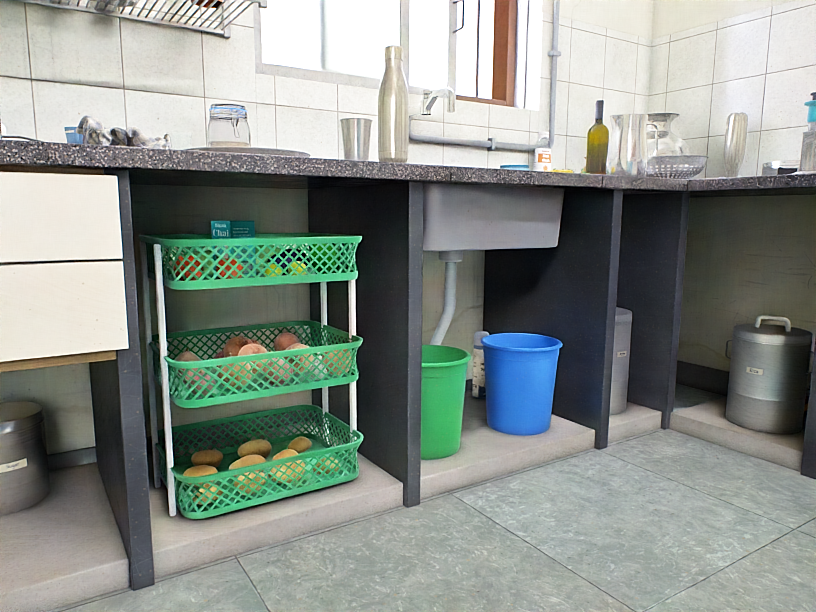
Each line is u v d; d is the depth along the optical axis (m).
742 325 1.938
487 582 1.178
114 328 1.046
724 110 2.326
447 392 1.587
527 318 2.059
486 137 2.159
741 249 2.320
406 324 1.408
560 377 1.953
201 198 1.664
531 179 1.504
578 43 2.338
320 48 1.871
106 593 1.135
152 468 1.556
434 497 1.532
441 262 2.132
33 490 1.351
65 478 1.495
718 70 2.334
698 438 1.941
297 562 1.243
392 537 1.341
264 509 1.342
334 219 1.681
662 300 1.990
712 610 1.097
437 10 2.107
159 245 1.222
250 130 1.706
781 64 2.144
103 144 1.020
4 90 1.391
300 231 1.833
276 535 1.310
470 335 2.249
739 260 2.329
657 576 1.200
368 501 1.429
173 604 1.108
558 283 1.929
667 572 1.213
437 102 2.028
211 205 1.681
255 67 1.765
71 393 1.555
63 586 1.093
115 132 1.044
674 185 1.817
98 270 1.021
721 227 2.379
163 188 1.608
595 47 2.390
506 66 2.330
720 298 2.405
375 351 1.543
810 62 2.067
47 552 1.168
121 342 1.056
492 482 1.620
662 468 1.714
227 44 1.641
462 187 1.519
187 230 1.655
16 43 1.392
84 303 1.016
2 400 1.475
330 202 1.693
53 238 0.980
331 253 1.395
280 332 1.660
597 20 2.385
